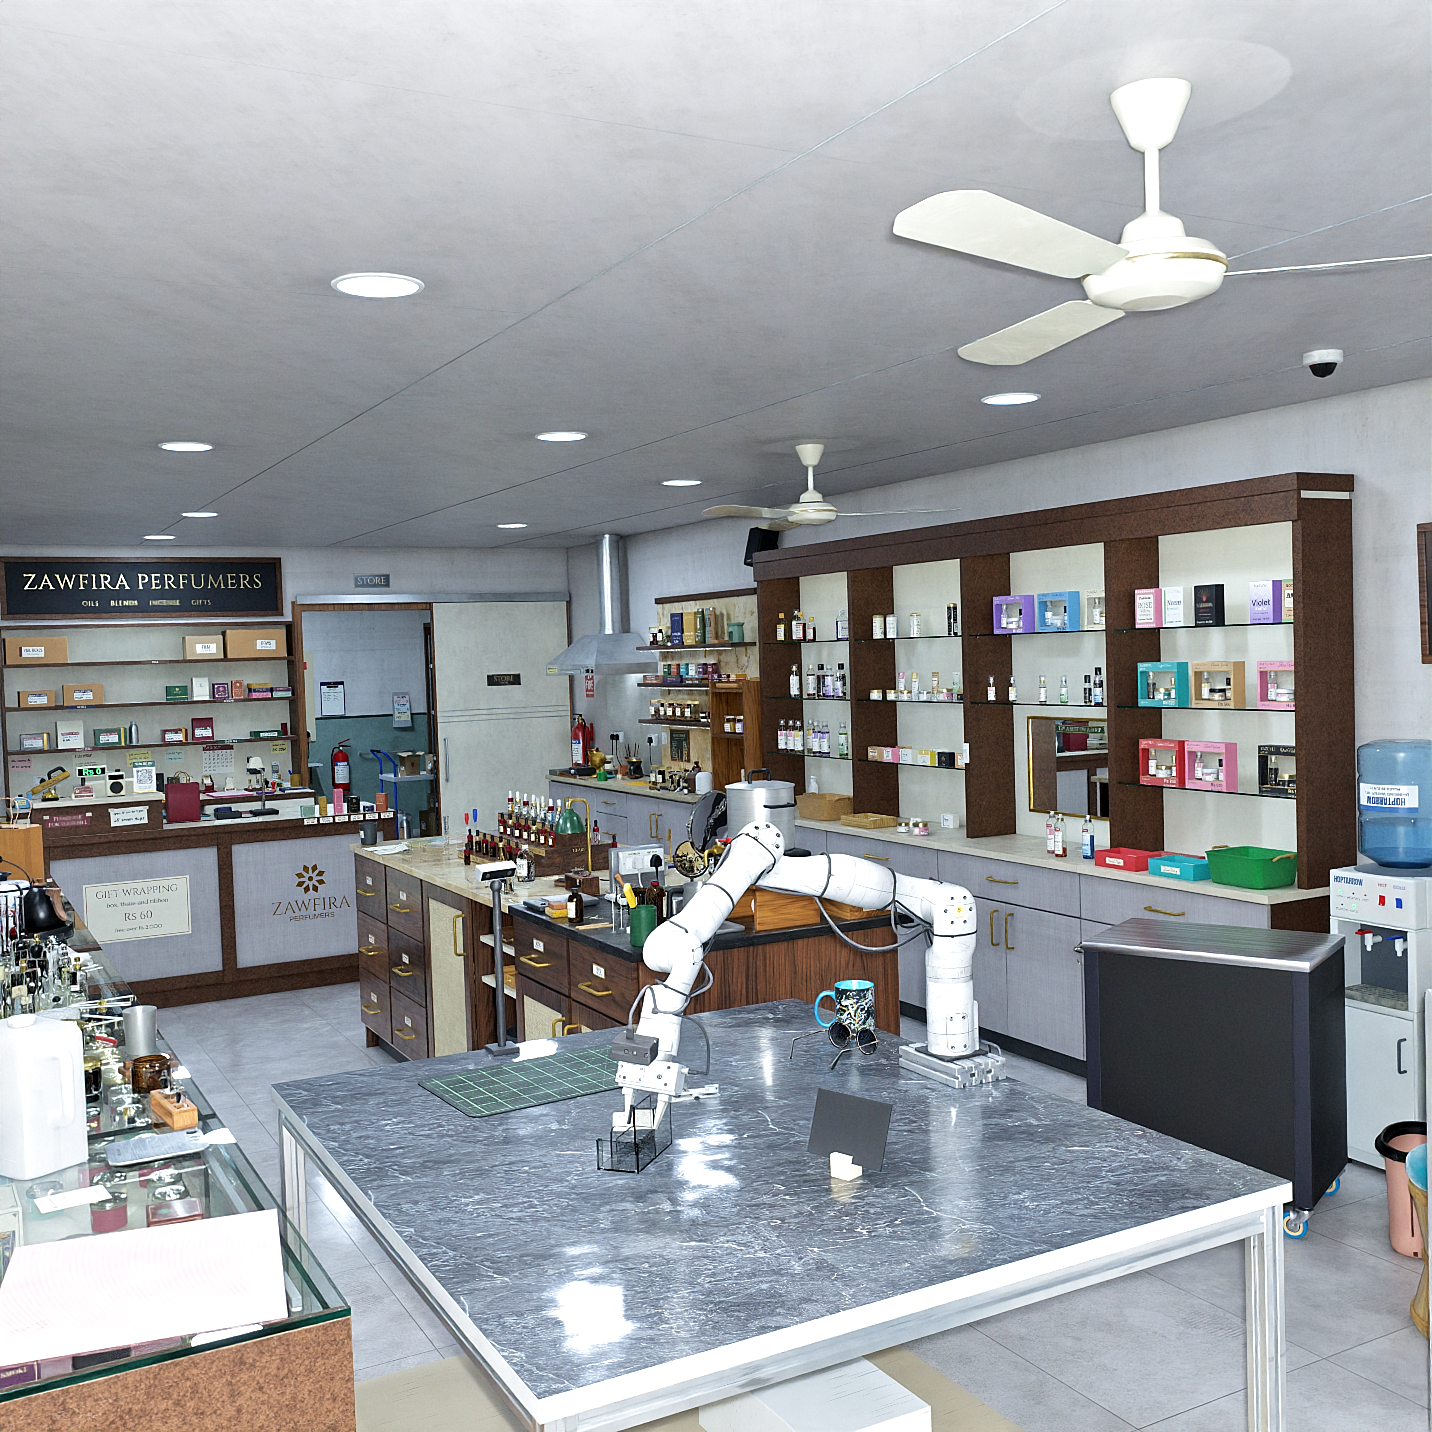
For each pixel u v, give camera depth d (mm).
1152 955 4375
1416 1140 4246
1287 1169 4182
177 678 9739
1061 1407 3313
